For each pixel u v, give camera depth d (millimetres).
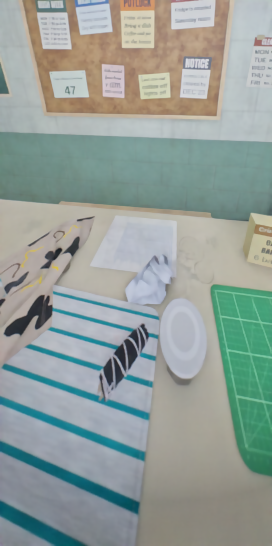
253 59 808
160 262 448
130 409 250
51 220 635
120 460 215
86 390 266
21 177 1220
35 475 206
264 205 1056
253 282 428
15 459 214
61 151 1108
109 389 253
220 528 182
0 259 481
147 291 376
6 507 189
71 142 1077
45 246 516
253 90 853
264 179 1000
